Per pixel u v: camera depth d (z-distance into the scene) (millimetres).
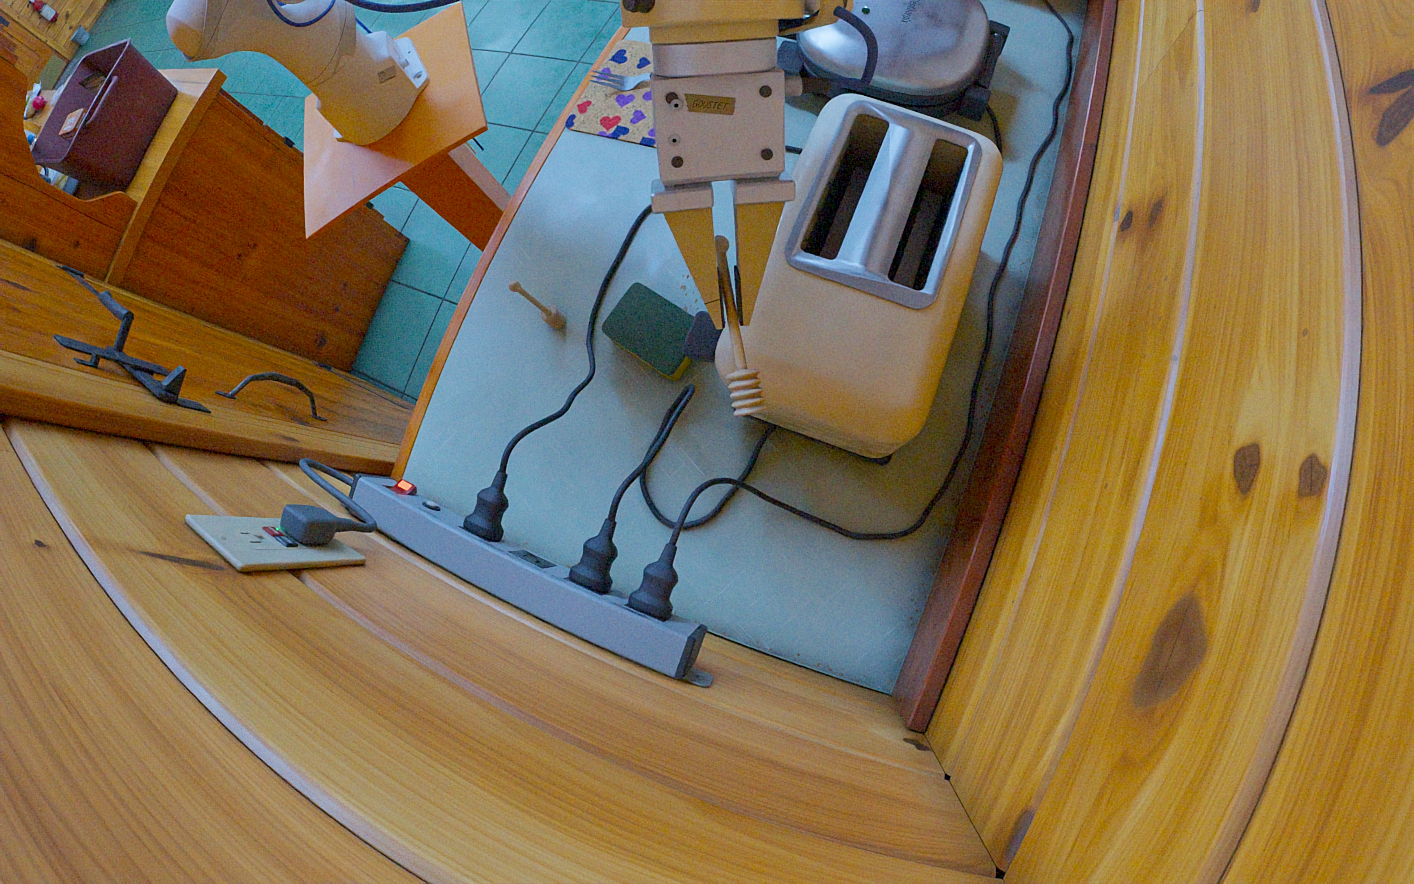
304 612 227
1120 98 495
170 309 792
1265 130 227
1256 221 227
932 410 596
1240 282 233
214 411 385
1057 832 217
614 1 1726
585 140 642
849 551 575
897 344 411
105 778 68
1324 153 177
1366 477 131
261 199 980
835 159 432
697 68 229
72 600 107
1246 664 157
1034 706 299
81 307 382
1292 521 160
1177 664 195
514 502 578
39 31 1471
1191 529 221
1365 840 82
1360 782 93
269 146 939
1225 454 213
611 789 222
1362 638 113
